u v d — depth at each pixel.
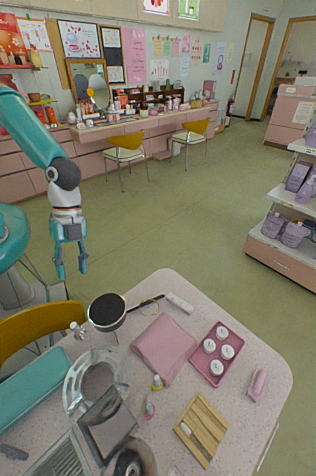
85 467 0.402
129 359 0.547
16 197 2.431
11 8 1.932
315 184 1.356
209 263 1.761
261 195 2.654
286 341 1.274
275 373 0.523
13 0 1.797
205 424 0.428
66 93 2.568
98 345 0.573
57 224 0.436
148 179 2.910
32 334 0.635
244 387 0.501
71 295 1.517
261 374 0.484
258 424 0.450
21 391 0.449
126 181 2.947
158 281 0.740
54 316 0.632
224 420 0.433
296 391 1.081
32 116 0.429
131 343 0.562
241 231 2.093
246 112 6.024
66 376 0.468
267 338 1.287
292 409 1.025
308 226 1.530
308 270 1.426
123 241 1.971
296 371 1.151
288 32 4.641
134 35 2.777
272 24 4.615
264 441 0.430
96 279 1.629
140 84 3.171
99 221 2.214
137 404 0.475
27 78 2.245
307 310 1.433
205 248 1.902
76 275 1.658
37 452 0.416
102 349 0.565
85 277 1.643
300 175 1.397
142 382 0.508
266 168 3.321
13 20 1.949
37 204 2.470
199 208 2.416
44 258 1.799
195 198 2.591
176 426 0.426
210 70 4.008
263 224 1.620
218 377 0.512
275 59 5.010
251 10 3.982
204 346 0.545
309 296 1.518
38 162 0.416
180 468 0.401
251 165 3.414
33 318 0.609
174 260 1.786
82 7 2.129
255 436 0.435
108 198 2.583
